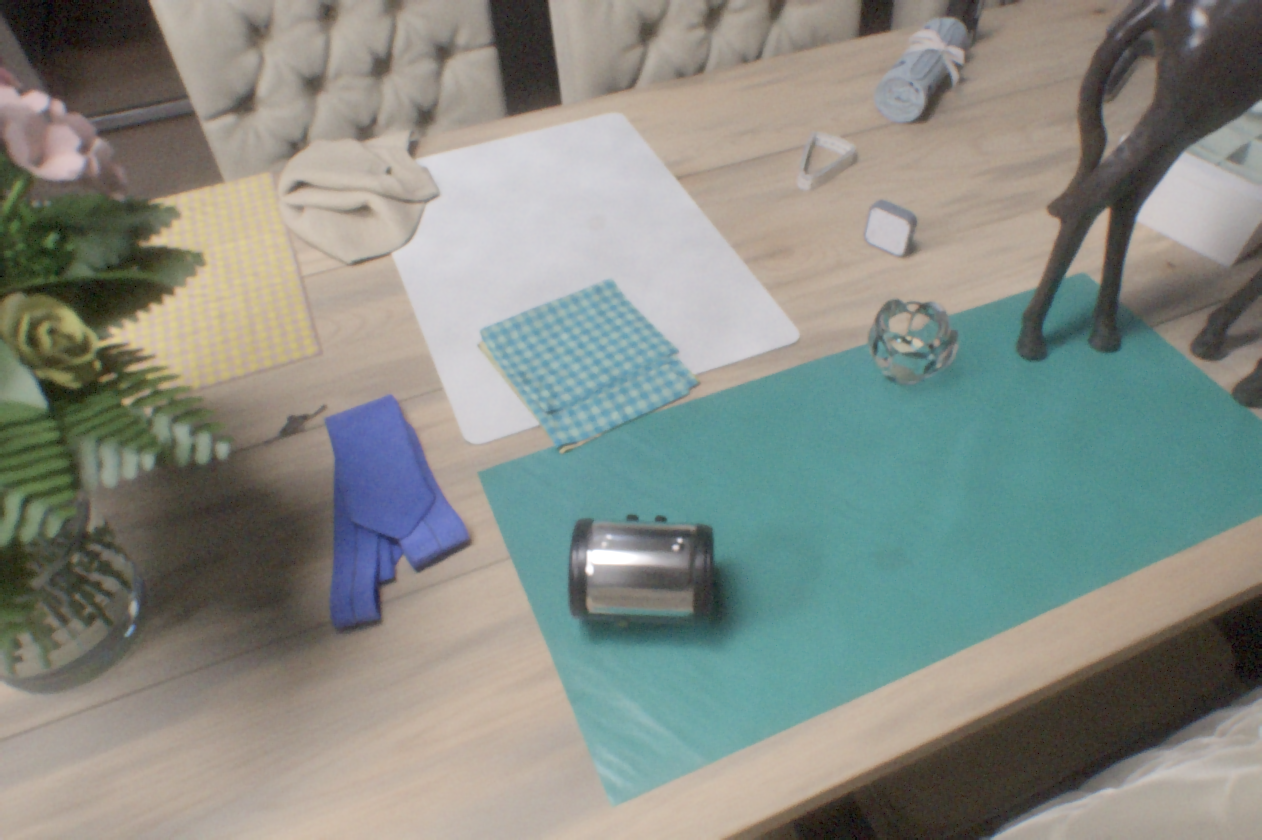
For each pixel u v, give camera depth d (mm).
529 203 1110
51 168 465
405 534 761
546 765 653
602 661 706
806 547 774
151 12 3260
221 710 683
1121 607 732
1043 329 953
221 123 1362
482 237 1065
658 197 1115
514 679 698
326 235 1047
